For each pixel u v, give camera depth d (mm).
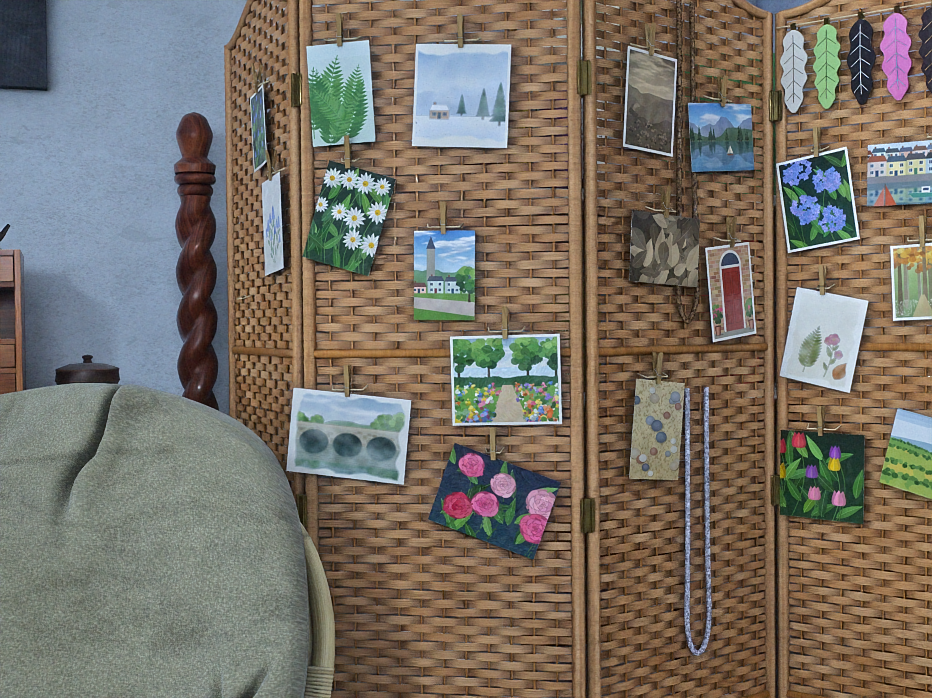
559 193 1783
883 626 1936
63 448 1646
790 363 2006
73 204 2232
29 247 2208
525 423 1781
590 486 1784
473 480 1794
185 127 2200
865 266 1940
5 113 2190
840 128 1959
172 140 2289
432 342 1817
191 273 2211
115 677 1558
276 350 1950
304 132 1830
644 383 1832
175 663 1540
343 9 1823
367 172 1809
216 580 1530
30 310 2210
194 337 2204
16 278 1952
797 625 2024
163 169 2284
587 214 1776
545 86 1782
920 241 1868
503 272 1794
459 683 1819
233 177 2204
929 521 1892
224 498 1555
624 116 1802
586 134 1774
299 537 1562
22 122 2200
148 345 2281
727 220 1950
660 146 1849
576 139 1766
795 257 2012
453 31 1798
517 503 1785
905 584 1912
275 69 1938
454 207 1804
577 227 1769
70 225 2231
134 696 1541
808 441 1990
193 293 2201
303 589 1535
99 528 1599
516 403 1782
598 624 1788
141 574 1588
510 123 1793
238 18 2326
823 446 1975
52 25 2214
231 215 2208
